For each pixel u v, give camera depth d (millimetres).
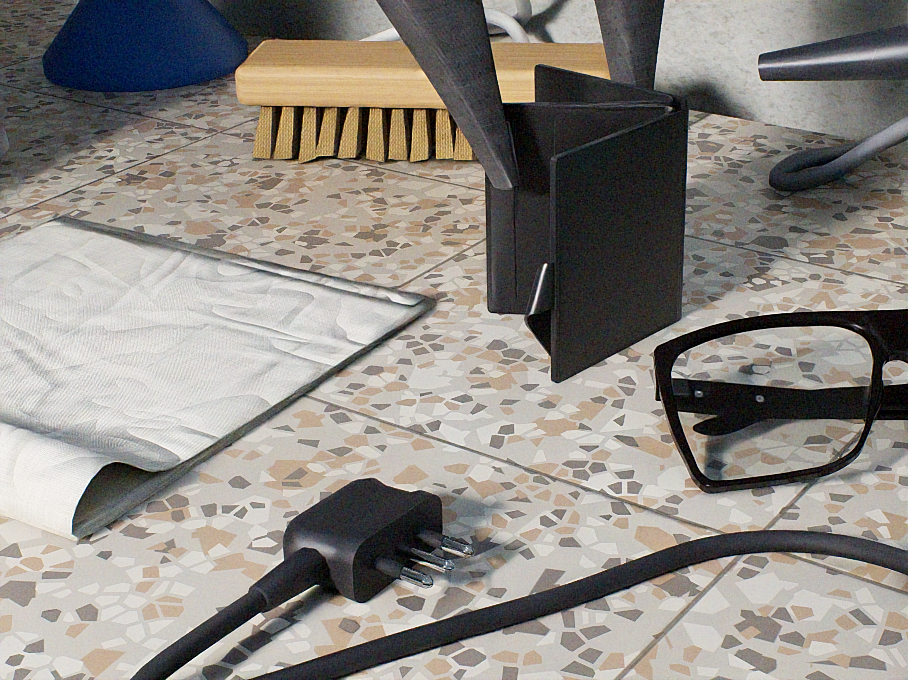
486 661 416
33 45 994
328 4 1014
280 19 1043
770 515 477
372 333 590
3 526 483
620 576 441
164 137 820
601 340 569
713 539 454
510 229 597
